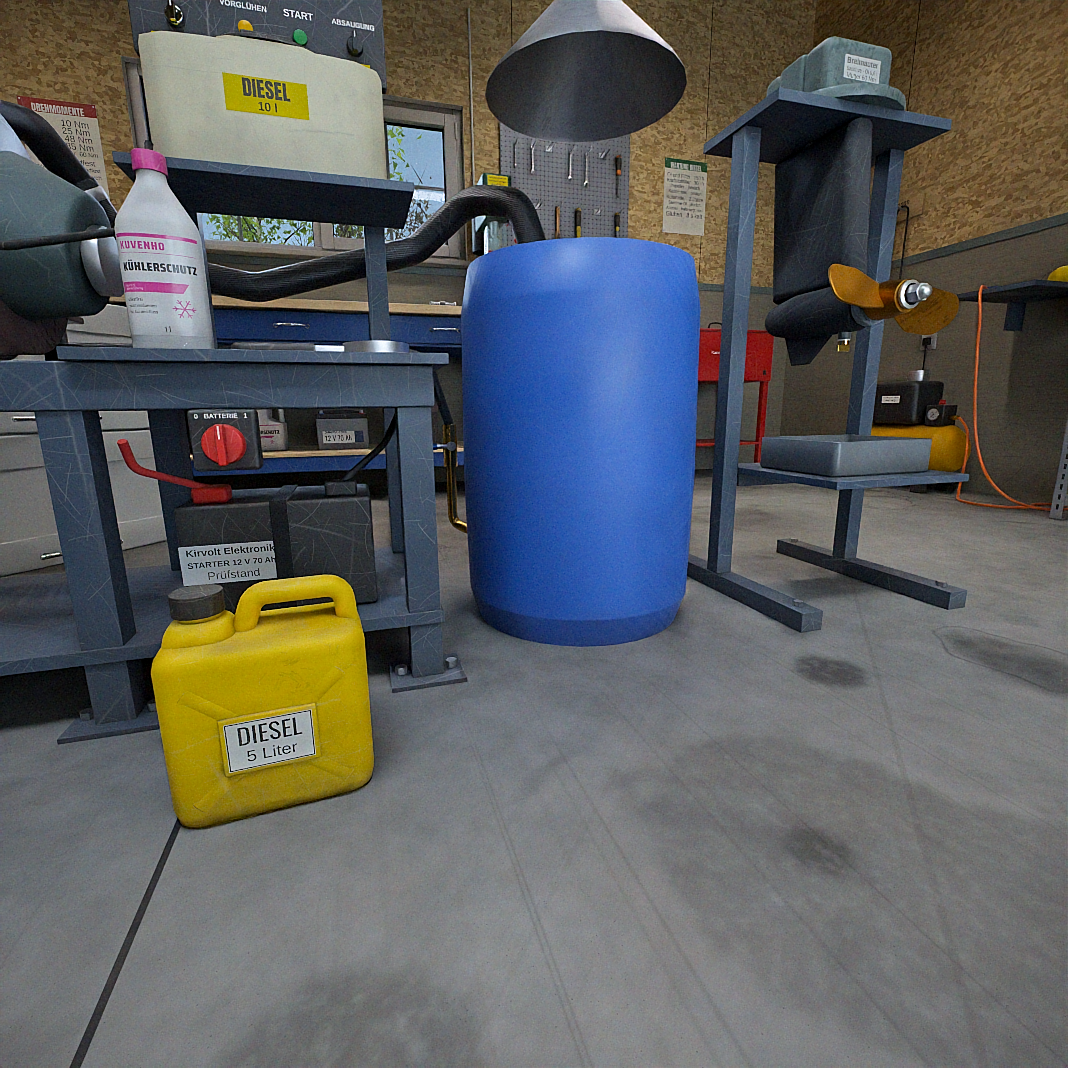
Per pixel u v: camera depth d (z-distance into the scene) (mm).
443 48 2928
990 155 2614
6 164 744
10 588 1025
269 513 848
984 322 2690
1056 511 2091
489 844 566
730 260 1208
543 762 696
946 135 2795
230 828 592
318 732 606
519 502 983
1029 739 732
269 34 918
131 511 1802
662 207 3448
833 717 789
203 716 562
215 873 534
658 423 956
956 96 2737
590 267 880
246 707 576
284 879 527
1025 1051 380
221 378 732
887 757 698
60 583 1052
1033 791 634
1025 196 2492
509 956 450
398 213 1047
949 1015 403
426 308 2502
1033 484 2543
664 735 750
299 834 582
